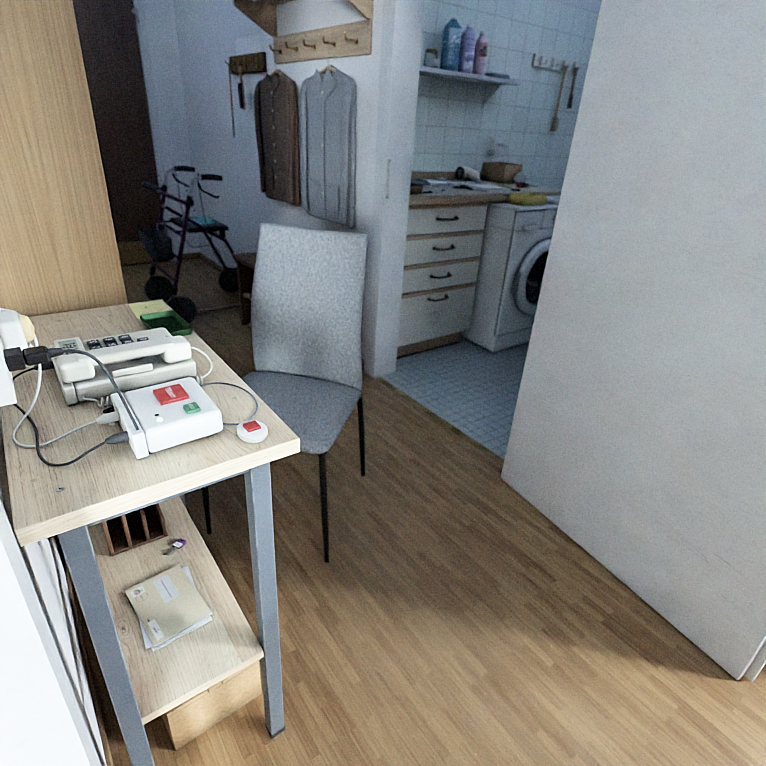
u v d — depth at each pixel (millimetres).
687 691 1234
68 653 865
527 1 3038
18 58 937
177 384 759
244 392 848
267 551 842
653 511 1379
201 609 1010
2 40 915
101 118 3706
